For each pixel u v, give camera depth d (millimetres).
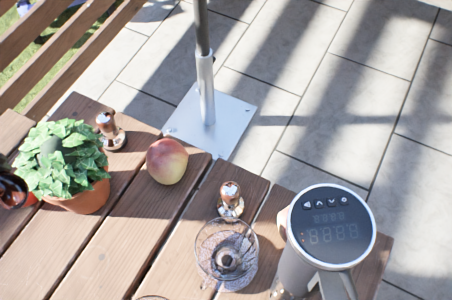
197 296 684
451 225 1506
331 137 1710
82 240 738
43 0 1444
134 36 2037
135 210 765
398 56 1924
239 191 685
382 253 711
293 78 1875
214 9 2119
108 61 1958
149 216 758
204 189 782
